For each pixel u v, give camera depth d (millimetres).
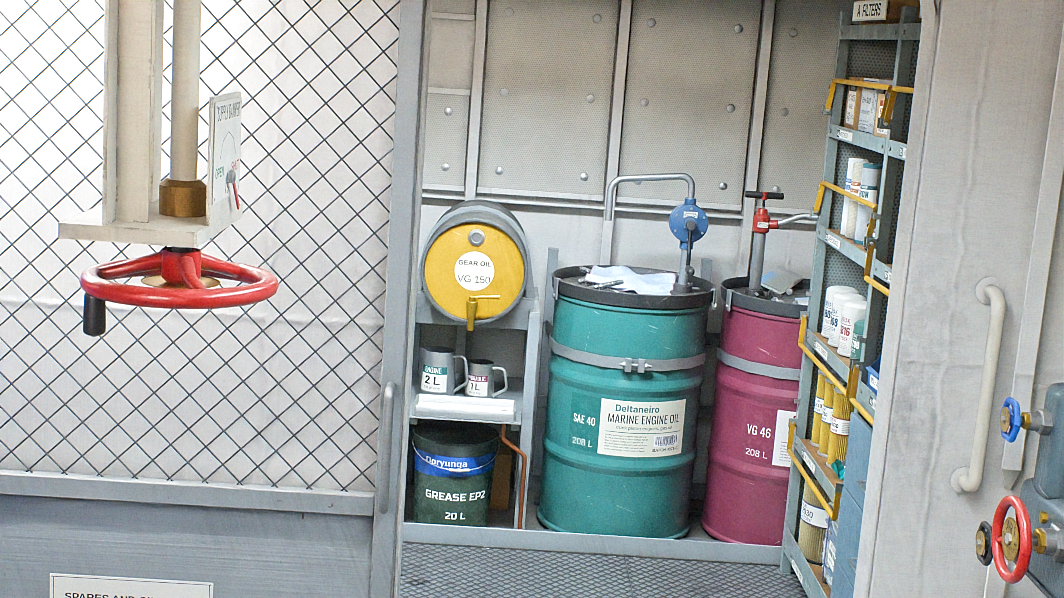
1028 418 2290
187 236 1309
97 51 2420
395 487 2524
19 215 2439
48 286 2495
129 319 2508
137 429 2546
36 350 2517
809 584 4470
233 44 2392
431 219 5499
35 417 2540
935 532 2600
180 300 1338
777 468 4959
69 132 2445
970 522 2597
